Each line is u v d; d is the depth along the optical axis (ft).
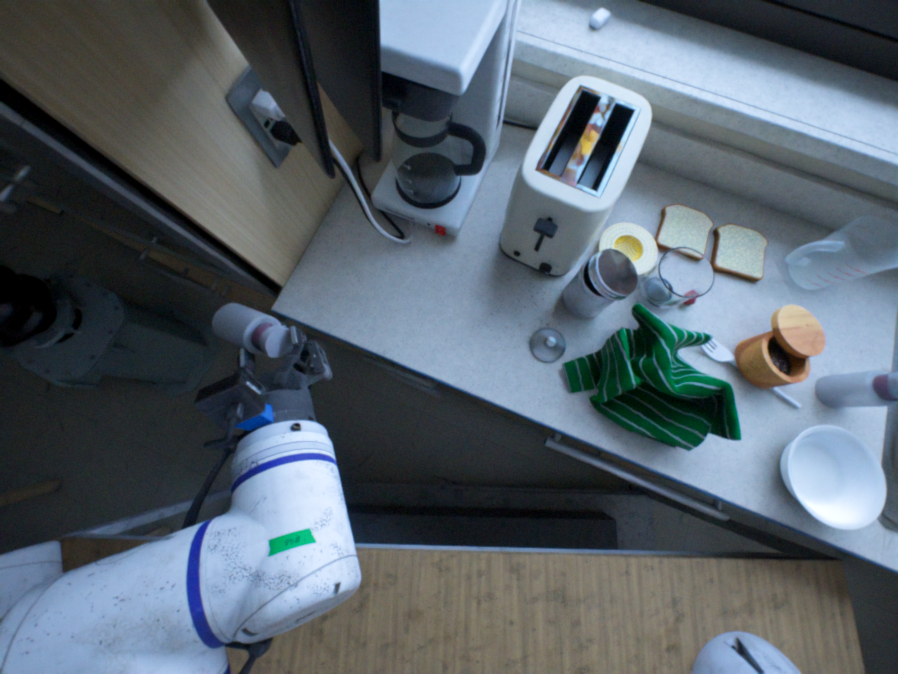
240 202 1.534
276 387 1.312
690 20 1.914
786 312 1.820
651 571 1.976
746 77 1.815
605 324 2.005
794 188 2.021
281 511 0.906
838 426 1.870
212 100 1.244
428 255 2.106
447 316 2.012
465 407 4.675
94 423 4.593
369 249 2.114
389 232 2.144
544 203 1.532
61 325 3.283
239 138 1.407
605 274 1.653
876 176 1.771
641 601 1.938
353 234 2.139
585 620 1.915
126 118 1.025
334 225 2.154
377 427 4.604
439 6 1.202
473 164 1.783
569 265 1.912
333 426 4.604
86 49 0.886
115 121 1.003
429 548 2.067
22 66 0.795
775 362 1.816
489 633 1.897
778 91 1.794
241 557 0.826
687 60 1.841
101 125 0.976
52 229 5.304
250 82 1.338
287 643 1.879
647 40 1.874
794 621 1.916
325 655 1.867
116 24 0.921
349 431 4.589
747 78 1.813
